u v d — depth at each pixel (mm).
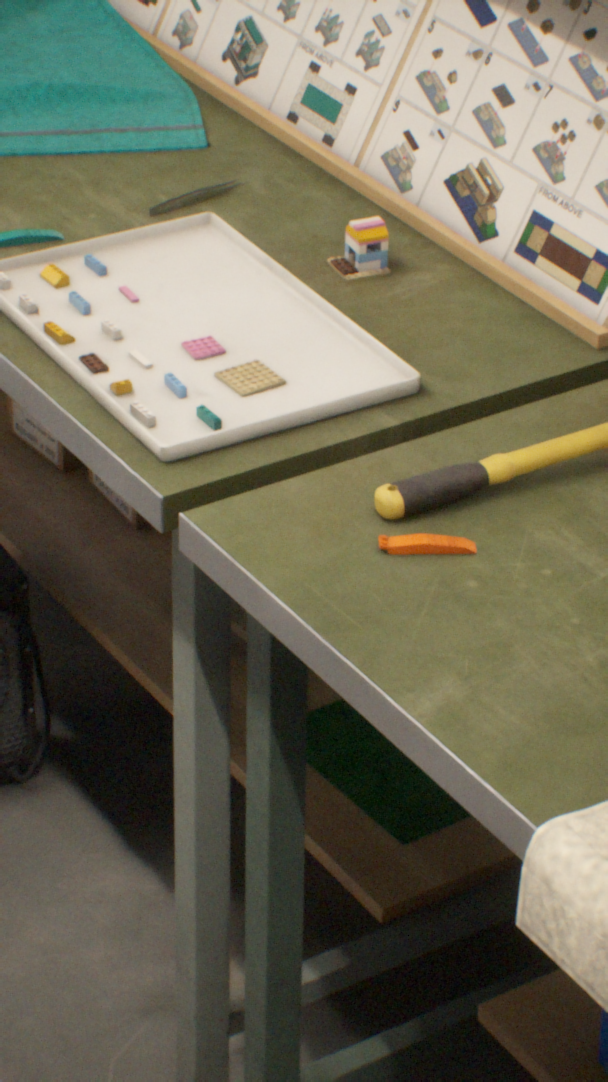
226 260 2676
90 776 3392
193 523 2255
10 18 3204
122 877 3223
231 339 2533
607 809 1927
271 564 2204
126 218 2760
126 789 3370
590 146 2610
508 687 2061
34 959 3096
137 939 3128
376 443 2403
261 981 2505
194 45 3106
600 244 2579
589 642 2116
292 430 2394
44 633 3663
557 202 2631
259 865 2440
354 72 2888
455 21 2782
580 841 1891
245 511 2274
